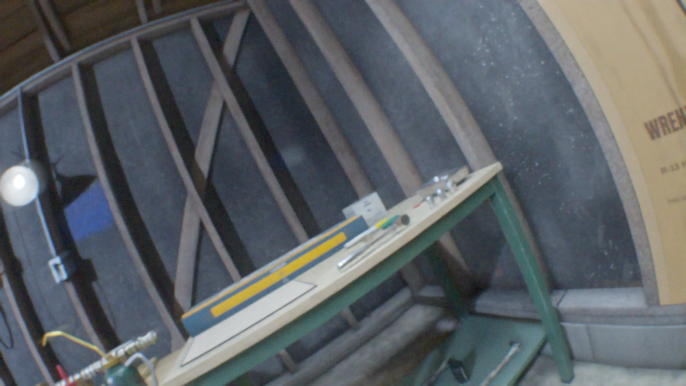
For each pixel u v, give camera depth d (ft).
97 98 4.499
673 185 1.298
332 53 4.130
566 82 1.965
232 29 5.715
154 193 4.619
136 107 4.768
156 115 4.614
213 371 1.400
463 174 2.519
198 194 4.824
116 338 3.848
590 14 1.365
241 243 4.978
